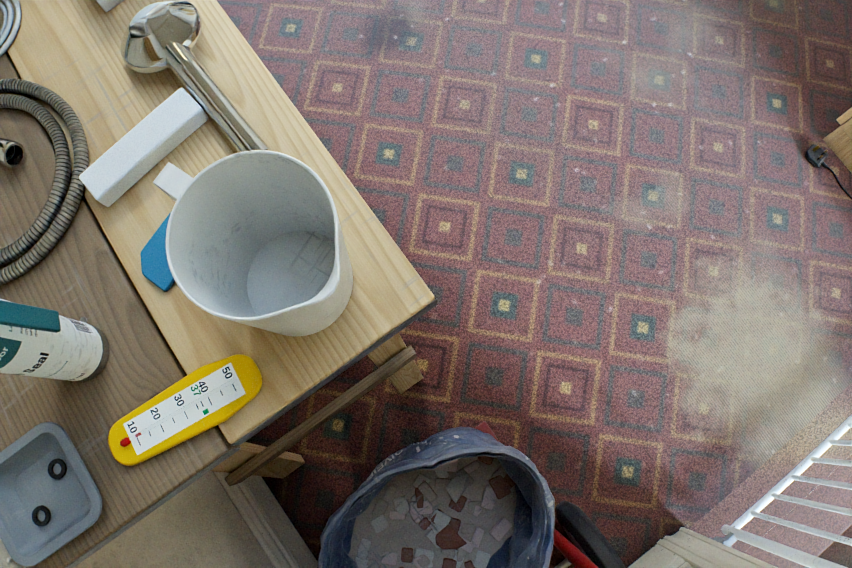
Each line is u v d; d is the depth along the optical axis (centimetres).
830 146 136.9
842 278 130.6
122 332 49.8
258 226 47.5
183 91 51.8
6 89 53.9
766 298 130.0
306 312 39.2
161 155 52.2
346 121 140.0
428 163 137.5
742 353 127.6
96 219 53.0
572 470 123.4
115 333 49.8
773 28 144.2
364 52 143.8
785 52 142.8
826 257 131.7
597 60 142.5
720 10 145.4
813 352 127.3
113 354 49.4
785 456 123.0
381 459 124.5
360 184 136.7
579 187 135.8
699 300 130.2
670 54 142.7
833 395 125.3
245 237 47.2
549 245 133.2
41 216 50.6
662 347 128.2
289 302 49.7
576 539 104.8
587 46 143.3
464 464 110.8
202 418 47.4
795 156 136.9
